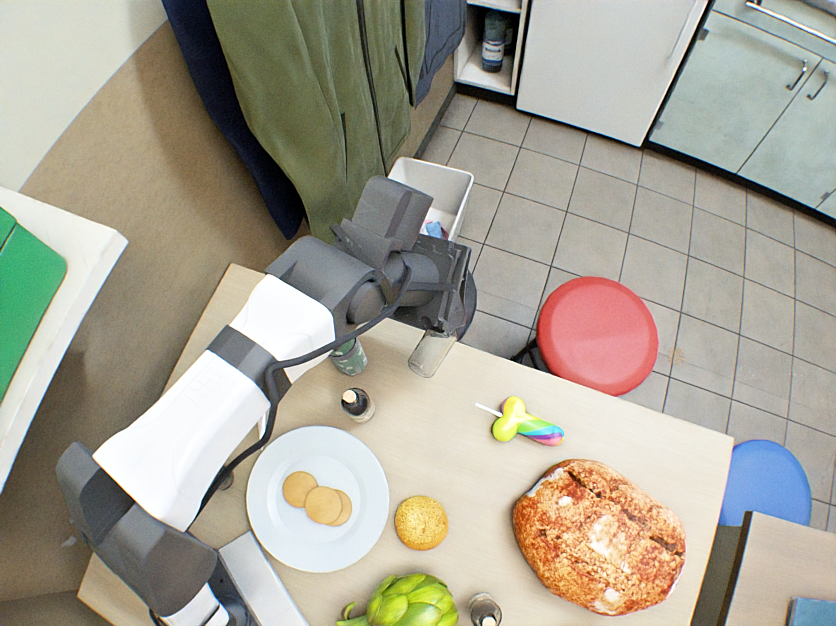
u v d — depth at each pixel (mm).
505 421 627
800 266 1561
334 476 629
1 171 353
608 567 497
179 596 268
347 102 721
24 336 261
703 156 1612
